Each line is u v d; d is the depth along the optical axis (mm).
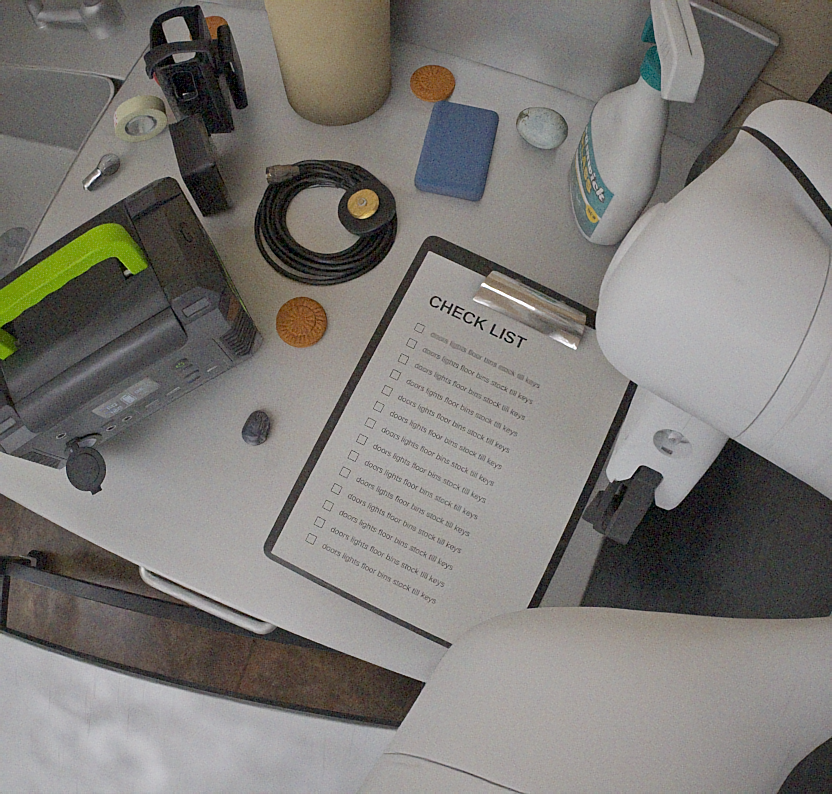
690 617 127
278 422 628
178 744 617
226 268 656
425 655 591
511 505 612
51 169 937
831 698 120
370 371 633
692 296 197
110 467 618
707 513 556
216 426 627
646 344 210
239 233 663
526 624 133
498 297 639
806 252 193
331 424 625
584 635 124
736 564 464
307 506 610
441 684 137
